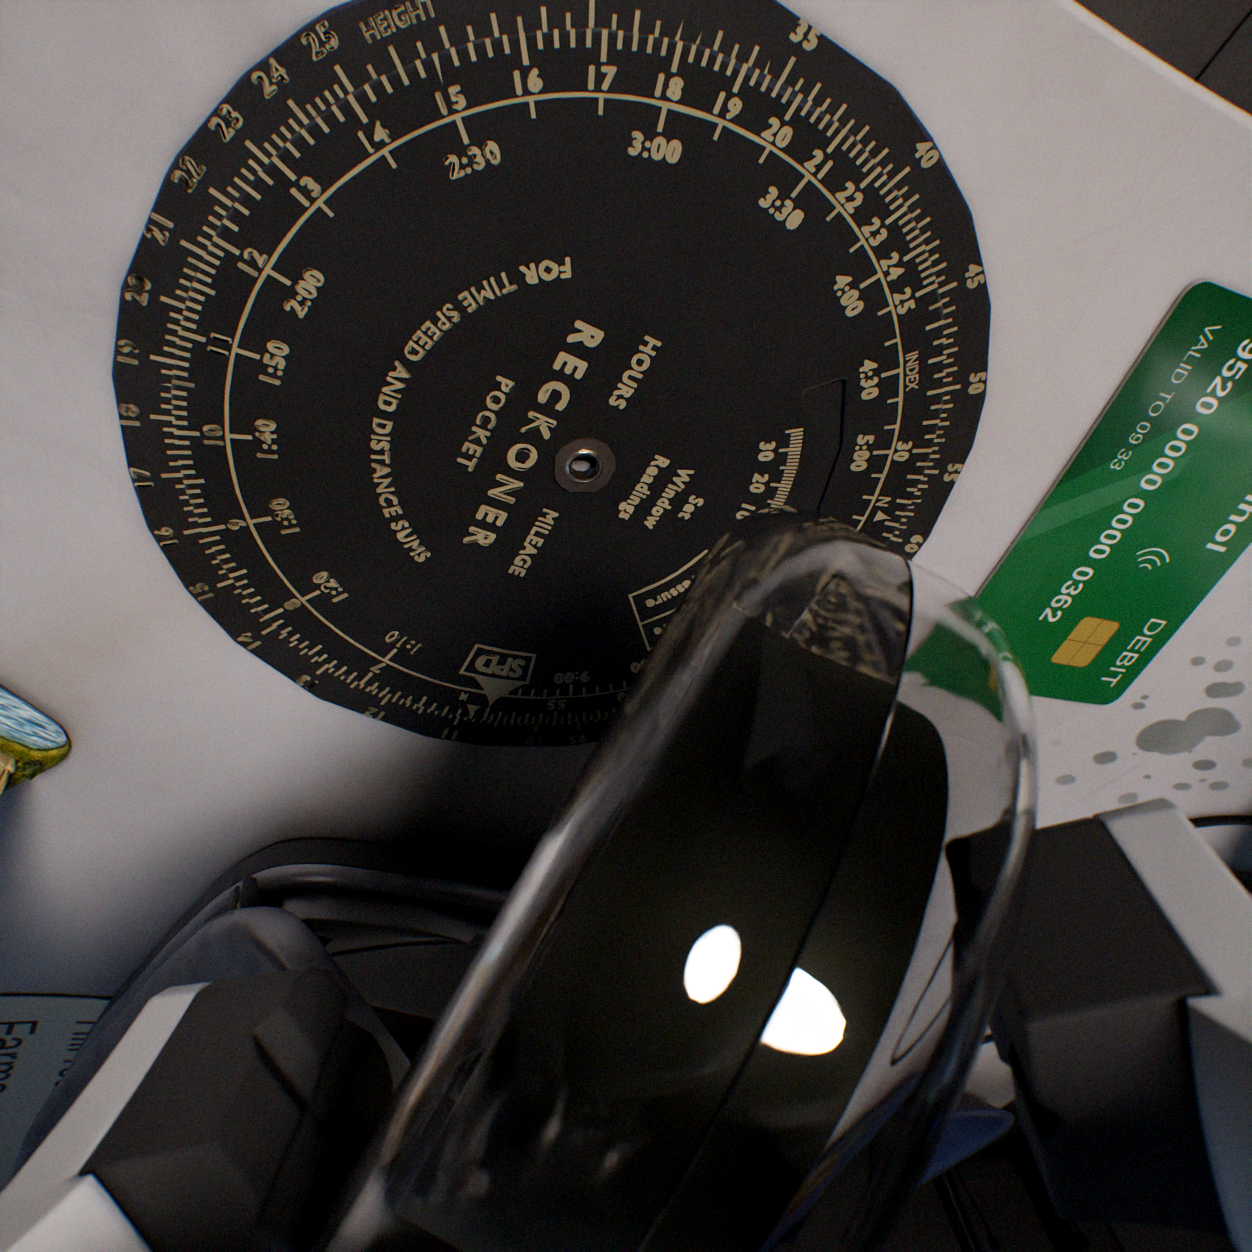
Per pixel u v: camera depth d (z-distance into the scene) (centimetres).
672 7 9.4
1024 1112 5.3
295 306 10.7
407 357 11.3
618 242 10.9
